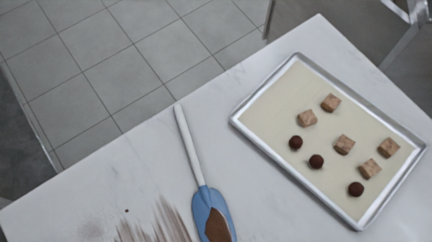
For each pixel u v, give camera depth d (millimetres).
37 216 580
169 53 1786
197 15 1884
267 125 639
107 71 1745
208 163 615
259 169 610
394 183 592
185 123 633
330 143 623
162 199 590
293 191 593
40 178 1321
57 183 603
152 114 1646
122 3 1923
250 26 1851
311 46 714
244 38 1820
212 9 1900
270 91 668
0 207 720
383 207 564
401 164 606
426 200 585
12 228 573
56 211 584
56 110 1659
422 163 611
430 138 630
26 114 1433
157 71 1743
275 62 699
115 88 1705
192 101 666
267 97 662
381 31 991
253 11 1892
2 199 751
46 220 578
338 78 662
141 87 1706
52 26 1863
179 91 1695
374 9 966
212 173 607
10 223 576
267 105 656
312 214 578
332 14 1115
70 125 1627
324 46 714
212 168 611
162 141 633
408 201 584
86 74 1739
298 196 590
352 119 642
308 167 606
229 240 548
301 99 660
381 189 589
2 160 1351
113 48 1802
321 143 624
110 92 1696
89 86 1711
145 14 1890
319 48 712
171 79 1723
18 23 1874
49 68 1756
